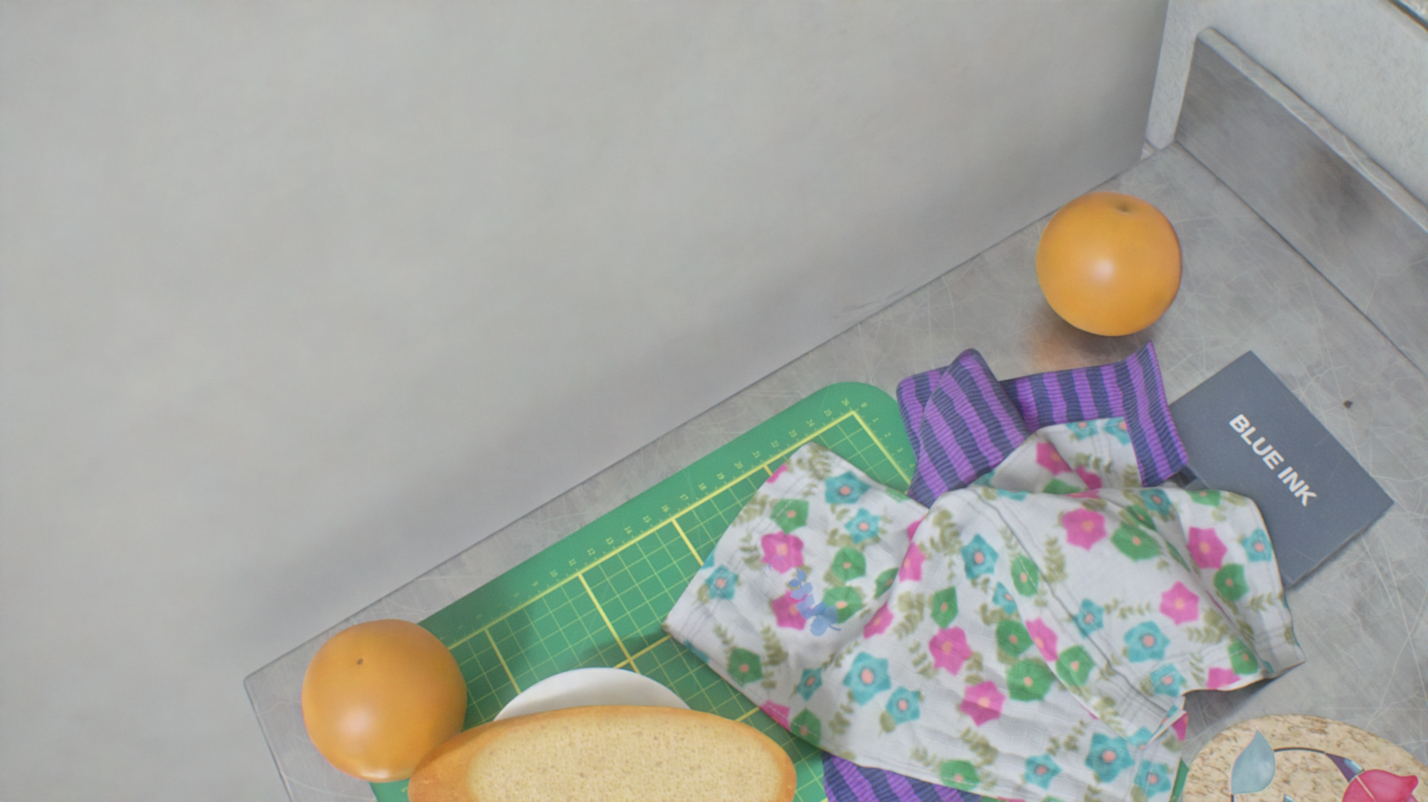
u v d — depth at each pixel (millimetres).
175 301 418
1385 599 496
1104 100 640
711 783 441
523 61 425
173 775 652
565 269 520
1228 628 464
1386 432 537
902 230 633
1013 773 480
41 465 437
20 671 515
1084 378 572
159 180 378
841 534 547
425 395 532
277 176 404
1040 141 638
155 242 395
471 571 569
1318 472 517
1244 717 481
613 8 428
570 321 548
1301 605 502
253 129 385
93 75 337
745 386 666
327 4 365
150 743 616
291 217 421
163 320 422
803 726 496
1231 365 551
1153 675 484
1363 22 484
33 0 308
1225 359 570
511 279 507
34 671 521
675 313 584
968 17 532
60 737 568
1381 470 527
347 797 519
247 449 495
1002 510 494
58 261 377
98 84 340
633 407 624
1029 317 598
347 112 401
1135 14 595
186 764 651
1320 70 526
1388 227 521
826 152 553
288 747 535
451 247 475
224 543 531
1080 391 569
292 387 484
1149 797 467
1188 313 586
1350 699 477
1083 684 479
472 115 431
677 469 582
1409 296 531
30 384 407
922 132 579
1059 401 567
